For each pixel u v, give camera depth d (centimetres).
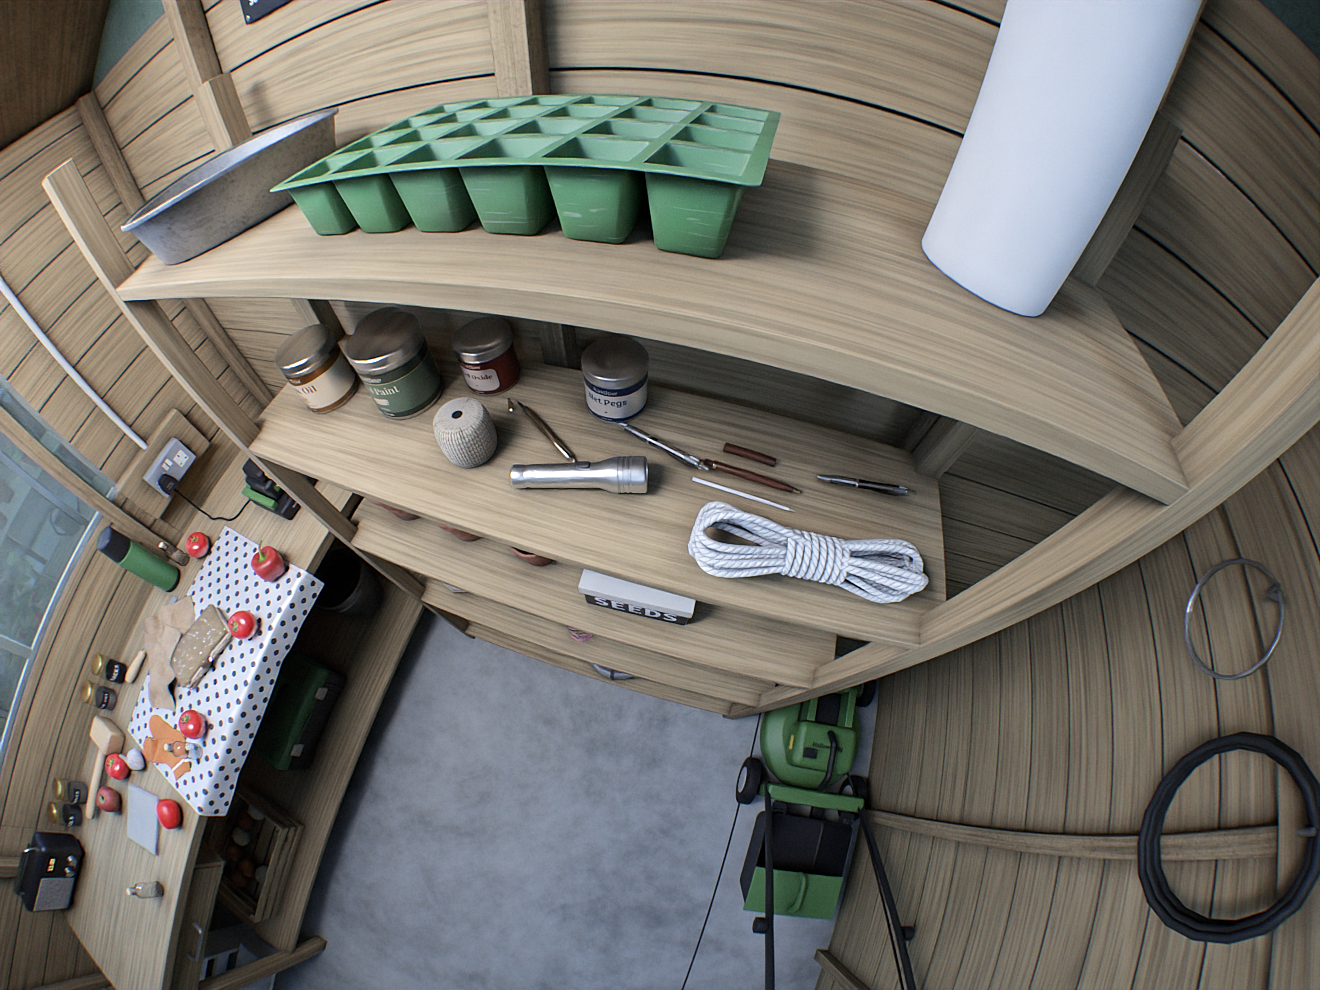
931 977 55.6
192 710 62.2
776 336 18.0
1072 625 70.4
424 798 129.8
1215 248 19.6
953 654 114.5
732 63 29.7
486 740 143.7
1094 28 6.7
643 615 80.4
